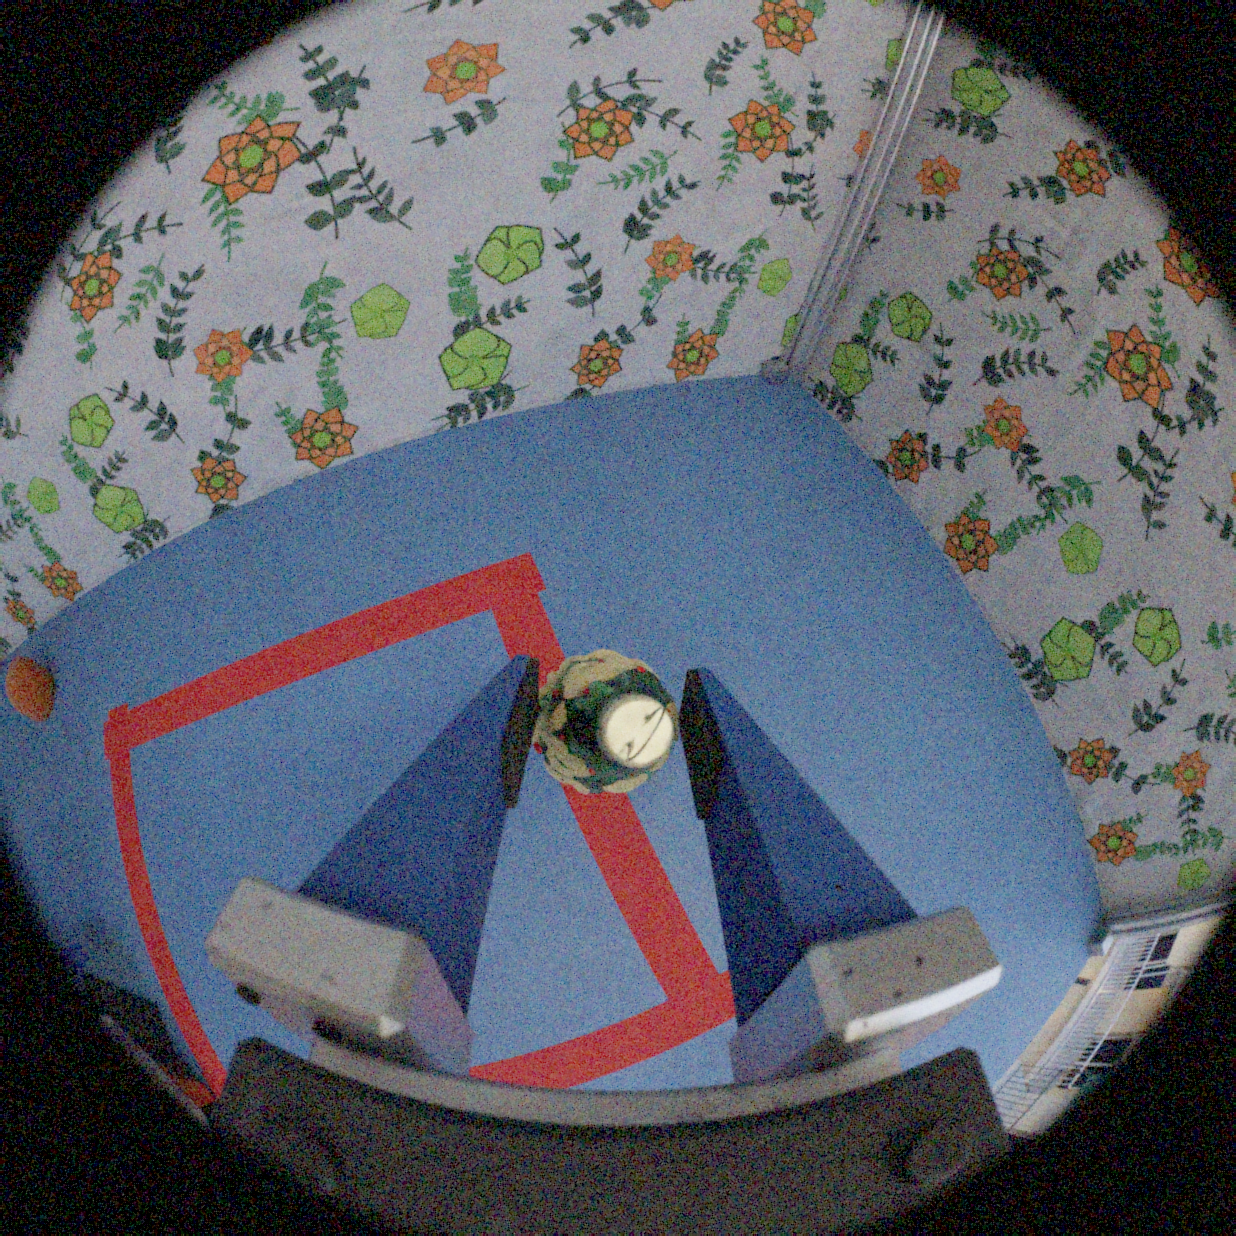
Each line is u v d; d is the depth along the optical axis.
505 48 0.140
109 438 0.210
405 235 0.257
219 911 0.206
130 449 0.237
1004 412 0.339
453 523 0.400
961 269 0.303
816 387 0.572
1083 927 0.261
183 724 0.268
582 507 0.427
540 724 0.106
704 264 0.399
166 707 0.269
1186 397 0.140
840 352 0.507
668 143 0.261
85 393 0.160
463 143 0.207
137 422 0.226
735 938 0.054
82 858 0.162
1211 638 0.165
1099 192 0.109
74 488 0.205
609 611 0.380
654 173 0.287
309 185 0.176
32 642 0.230
